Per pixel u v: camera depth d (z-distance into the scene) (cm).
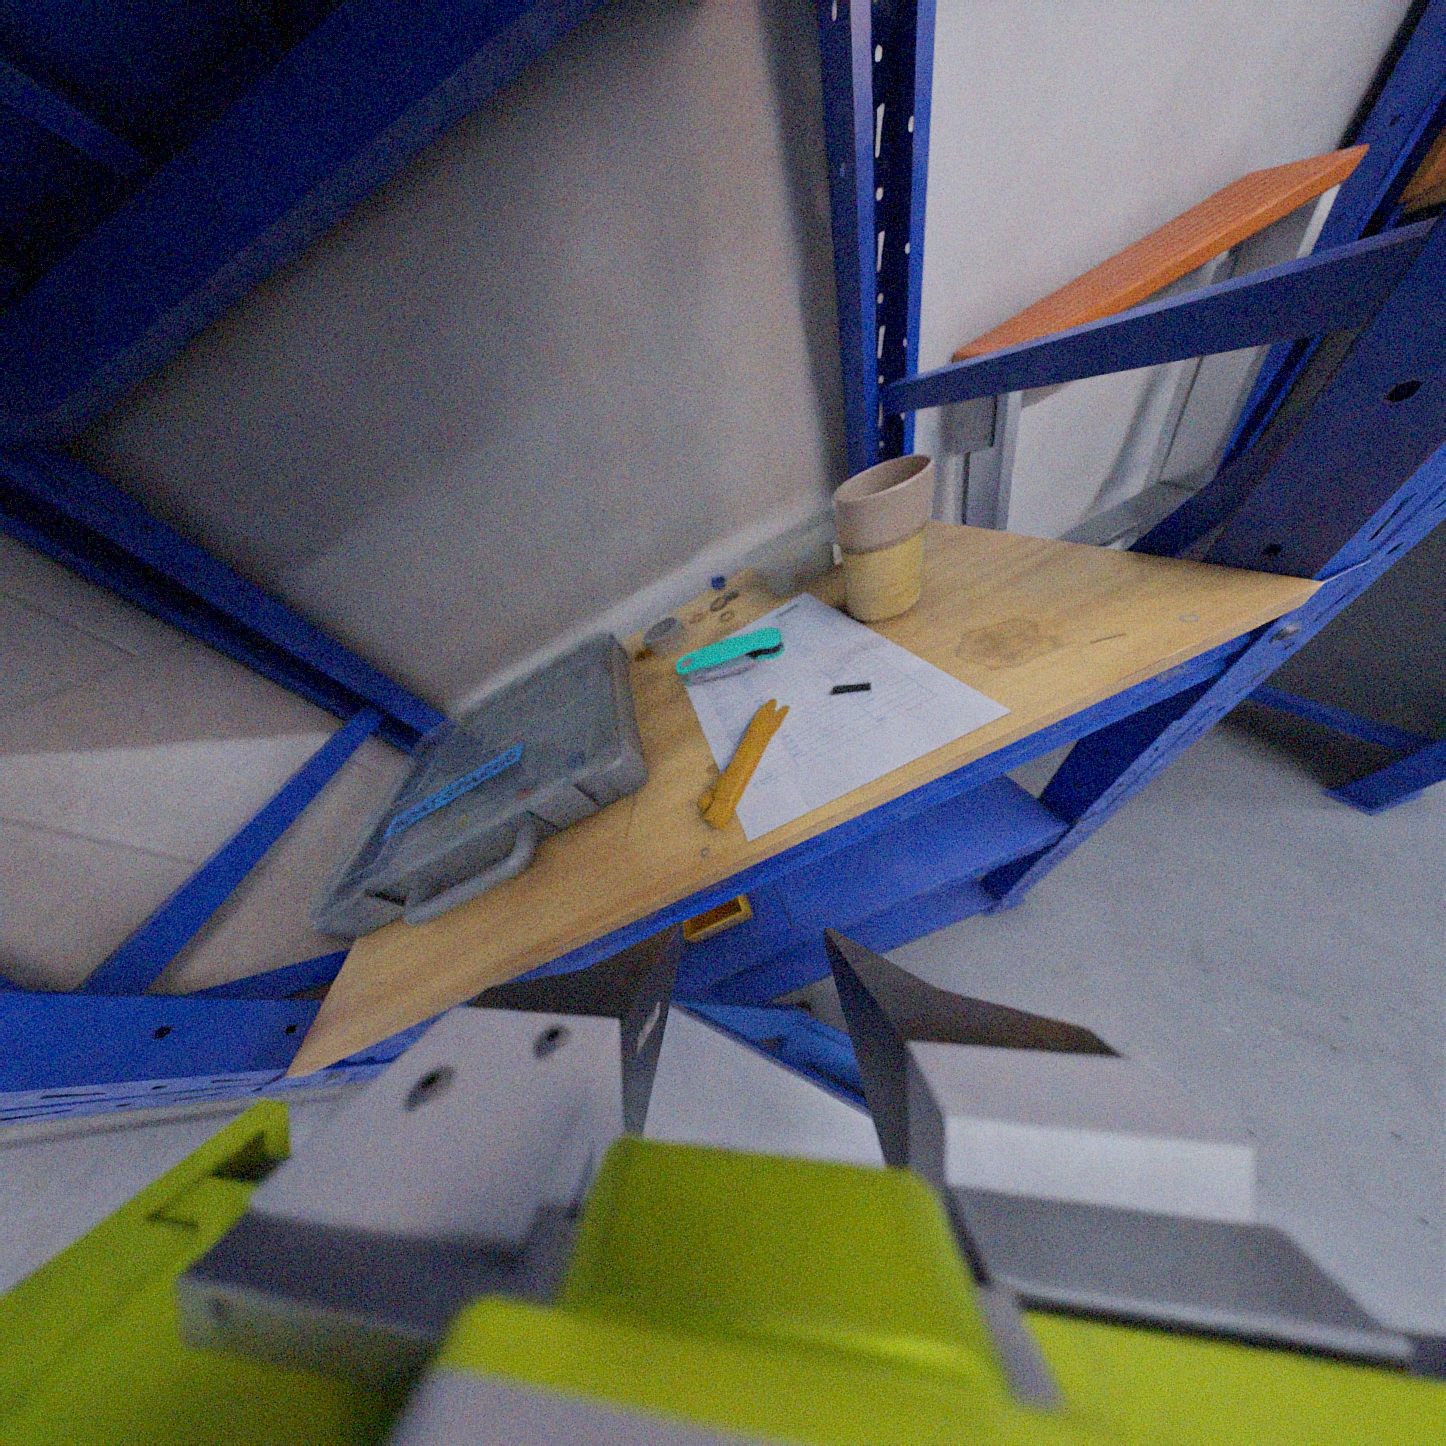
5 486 33.0
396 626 52.1
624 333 38.8
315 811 44.2
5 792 26.8
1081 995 67.2
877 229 36.8
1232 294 19.0
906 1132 5.6
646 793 31.3
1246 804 74.7
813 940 49.8
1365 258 15.7
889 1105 6.3
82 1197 22.9
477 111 28.6
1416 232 14.9
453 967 27.4
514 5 23.5
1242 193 41.1
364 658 53.9
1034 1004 68.9
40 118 19.8
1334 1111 50.3
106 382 29.5
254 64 23.3
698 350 41.2
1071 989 68.2
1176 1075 57.4
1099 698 21.1
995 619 27.3
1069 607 25.1
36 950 25.2
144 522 35.8
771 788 25.6
